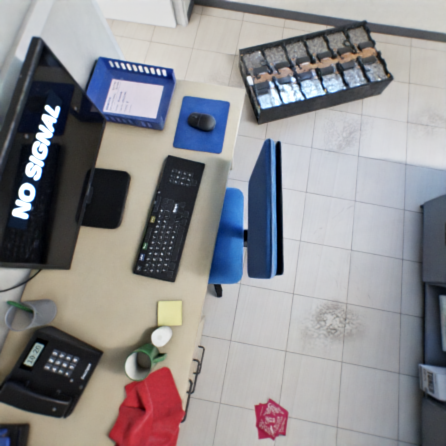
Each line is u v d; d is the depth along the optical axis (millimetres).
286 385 1468
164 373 805
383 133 1829
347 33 1835
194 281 869
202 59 1945
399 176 1758
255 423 1425
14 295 834
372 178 1752
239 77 1914
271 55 1796
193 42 1978
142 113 1001
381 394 1465
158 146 976
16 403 703
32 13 710
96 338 826
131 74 1040
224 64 1938
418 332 1540
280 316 1549
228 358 1494
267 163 702
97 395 791
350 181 1746
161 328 791
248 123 1830
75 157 742
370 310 1564
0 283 776
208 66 1932
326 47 1819
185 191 924
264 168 713
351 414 1441
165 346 824
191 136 983
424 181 1753
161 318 833
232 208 1212
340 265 1621
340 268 1617
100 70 1008
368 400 1458
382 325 1546
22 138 561
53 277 866
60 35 833
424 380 1379
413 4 1798
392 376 1486
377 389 1470
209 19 2028
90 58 988
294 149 1791
